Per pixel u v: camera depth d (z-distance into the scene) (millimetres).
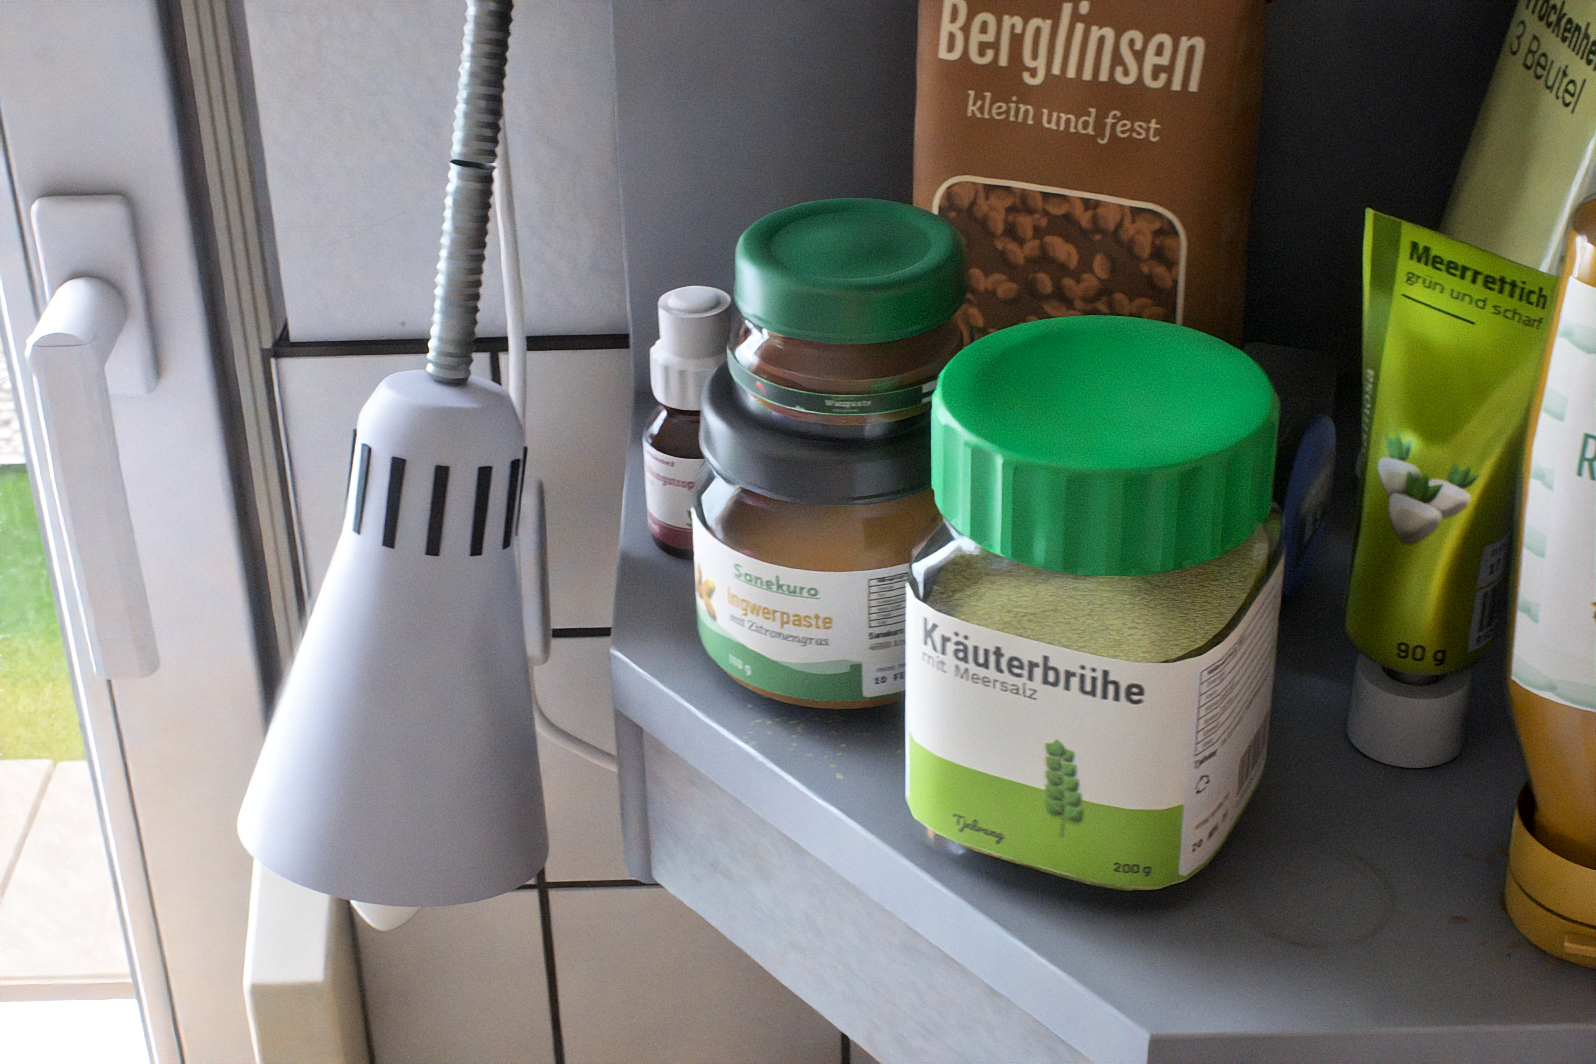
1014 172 652
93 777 930
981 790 537
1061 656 510
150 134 783
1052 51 636
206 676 886
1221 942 531
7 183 792
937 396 517
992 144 652
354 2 710
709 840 633
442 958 881
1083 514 494
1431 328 539
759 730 600
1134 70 628
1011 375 523
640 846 661
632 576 660
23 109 778
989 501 505
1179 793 521
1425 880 547
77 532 793
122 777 910
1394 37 695
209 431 836
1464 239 643
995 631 515
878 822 568
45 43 767
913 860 556
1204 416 506
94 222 785
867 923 586
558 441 776
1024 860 540
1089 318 544
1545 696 496
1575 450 467
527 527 741
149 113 779
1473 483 539
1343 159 713
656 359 644
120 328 790
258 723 897
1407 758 579
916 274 553
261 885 852
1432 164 714
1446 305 535
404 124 729
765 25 691
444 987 888
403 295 756
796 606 582
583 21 713
